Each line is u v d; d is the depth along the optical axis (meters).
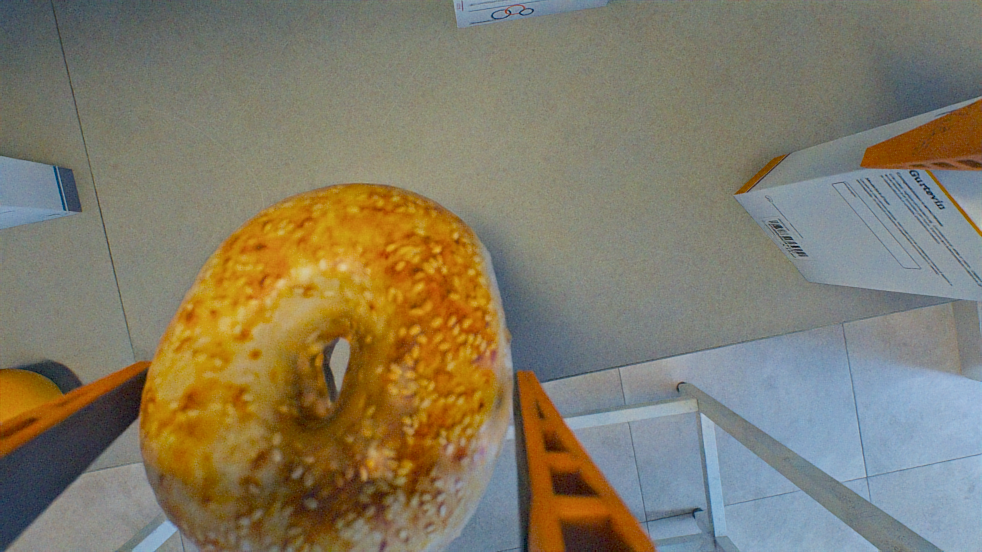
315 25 0.350
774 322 0.367
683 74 0.357
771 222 0.346
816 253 0.328
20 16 0.345
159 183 0.353
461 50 0.353
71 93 0.348
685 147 0.360
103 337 0.357
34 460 0.092
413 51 0.352
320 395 0.124
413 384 0.110
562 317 0.364
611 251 0.362
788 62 0.359
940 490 1.347
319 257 0.118
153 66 0.349
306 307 0.120
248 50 0.350
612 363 0.366
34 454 0.092
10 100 0.348
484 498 1.320
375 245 0.120
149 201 0.353
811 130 0.361
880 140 0.250
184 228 0.354
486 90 0.355
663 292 0.364
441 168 0.357
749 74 0.358
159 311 0.357
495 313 0.125
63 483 0.098
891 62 0.360
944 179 0.208
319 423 0.119
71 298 0.355
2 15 0.345
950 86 0.362
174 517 0.105
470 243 0.127
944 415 1.338
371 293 0.118
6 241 0.352
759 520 1.340
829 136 0.362
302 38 0.350
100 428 0.108
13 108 0.348
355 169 0.355
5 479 0.086
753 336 0.367
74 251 0.353
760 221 0.358
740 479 1.333
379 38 0.351
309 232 0.119
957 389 1.336
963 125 0.174
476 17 0.340
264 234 0.119
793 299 0.367
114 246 0.354
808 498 1.340
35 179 0.319
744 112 0.360
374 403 0.109
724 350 1.316
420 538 0.108
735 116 0.360
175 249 0.355
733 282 0.365
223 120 0.351
